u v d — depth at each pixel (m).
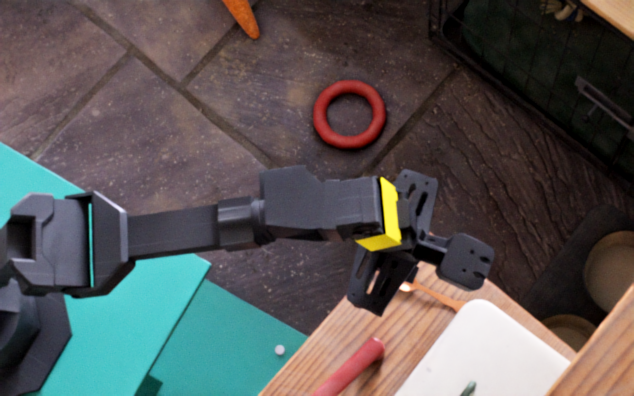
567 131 2.219
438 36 2.255
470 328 1.156
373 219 1.018
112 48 2.388
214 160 2.293
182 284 1.437
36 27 2.420
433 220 2.218
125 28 2.399
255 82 2.337
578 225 2.188
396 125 2.284
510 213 2.210
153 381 2.084
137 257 1.078
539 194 2.217
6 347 1.354
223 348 2.165
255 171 2.279
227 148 2.298
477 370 1.143
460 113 2.281
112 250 1.071
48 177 1.495
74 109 2.356
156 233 1.072
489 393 1.135
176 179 2.287
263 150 2.292
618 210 2.190
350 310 1.348
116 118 2.337
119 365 1.412
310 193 1.038
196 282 1.436
